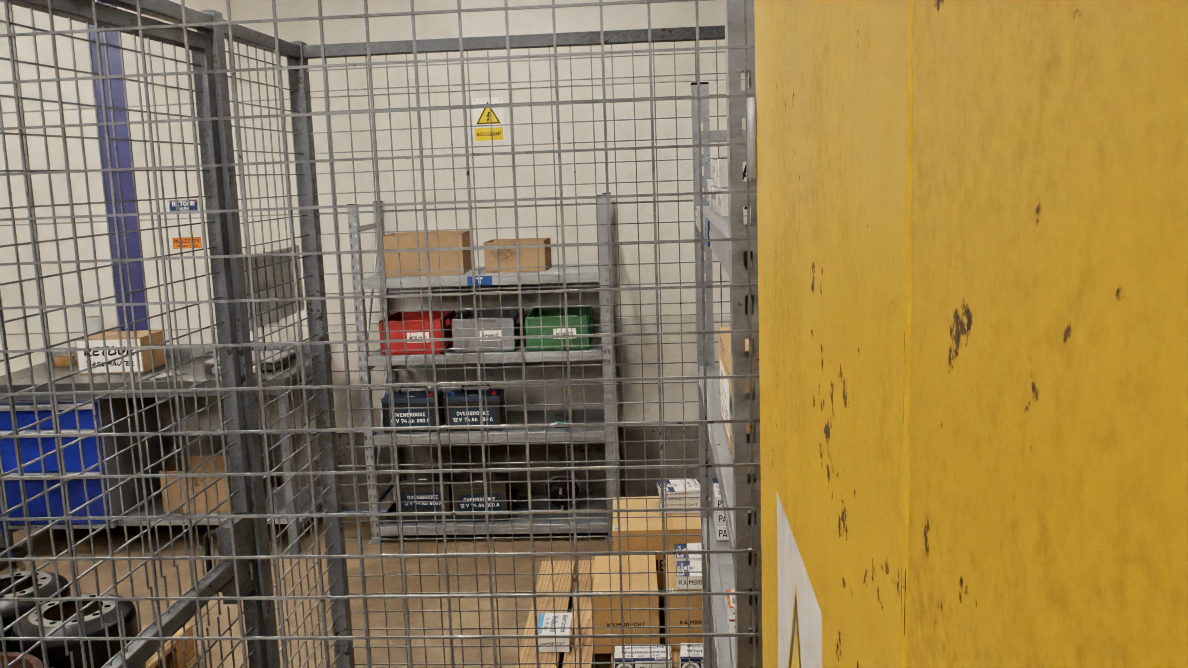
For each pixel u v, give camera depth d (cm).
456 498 537.6
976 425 25.0
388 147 550.5
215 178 206.1
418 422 525.7
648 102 538.7
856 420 40.8
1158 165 15.4
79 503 521.7
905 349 32.3
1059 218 19.4
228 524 210.1
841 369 44.0
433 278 507.8
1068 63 18.7
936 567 29.1
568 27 535.2
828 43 44.9
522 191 549.9
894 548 34.5
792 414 61.5
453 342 513.8
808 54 51.0
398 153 550.7
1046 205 20.0
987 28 23.3
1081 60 18.2
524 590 464.5
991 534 24.0
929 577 29.9
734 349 120.7
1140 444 16.3
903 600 33.5
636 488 571.9
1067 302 19.1
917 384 30.8
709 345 251.9
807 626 56.7
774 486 73.0
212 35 205.0
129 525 526.2
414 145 549.5
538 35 251.4
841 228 43.1
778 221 66.1
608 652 368.2
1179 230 14.9
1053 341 19.9
